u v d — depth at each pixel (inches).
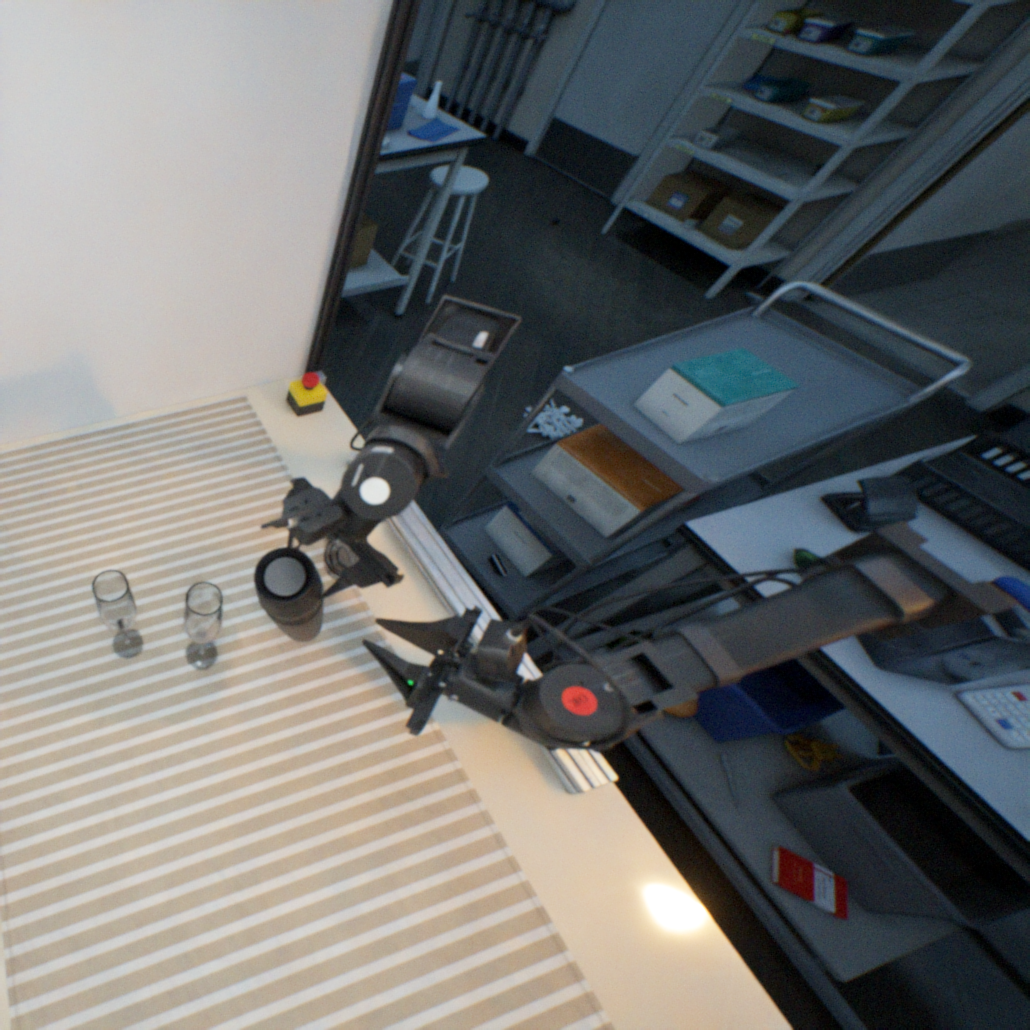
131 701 31.04
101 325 37.15
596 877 25.38
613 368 50.54
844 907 45.23
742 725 50.72
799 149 103.56
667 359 51.01
